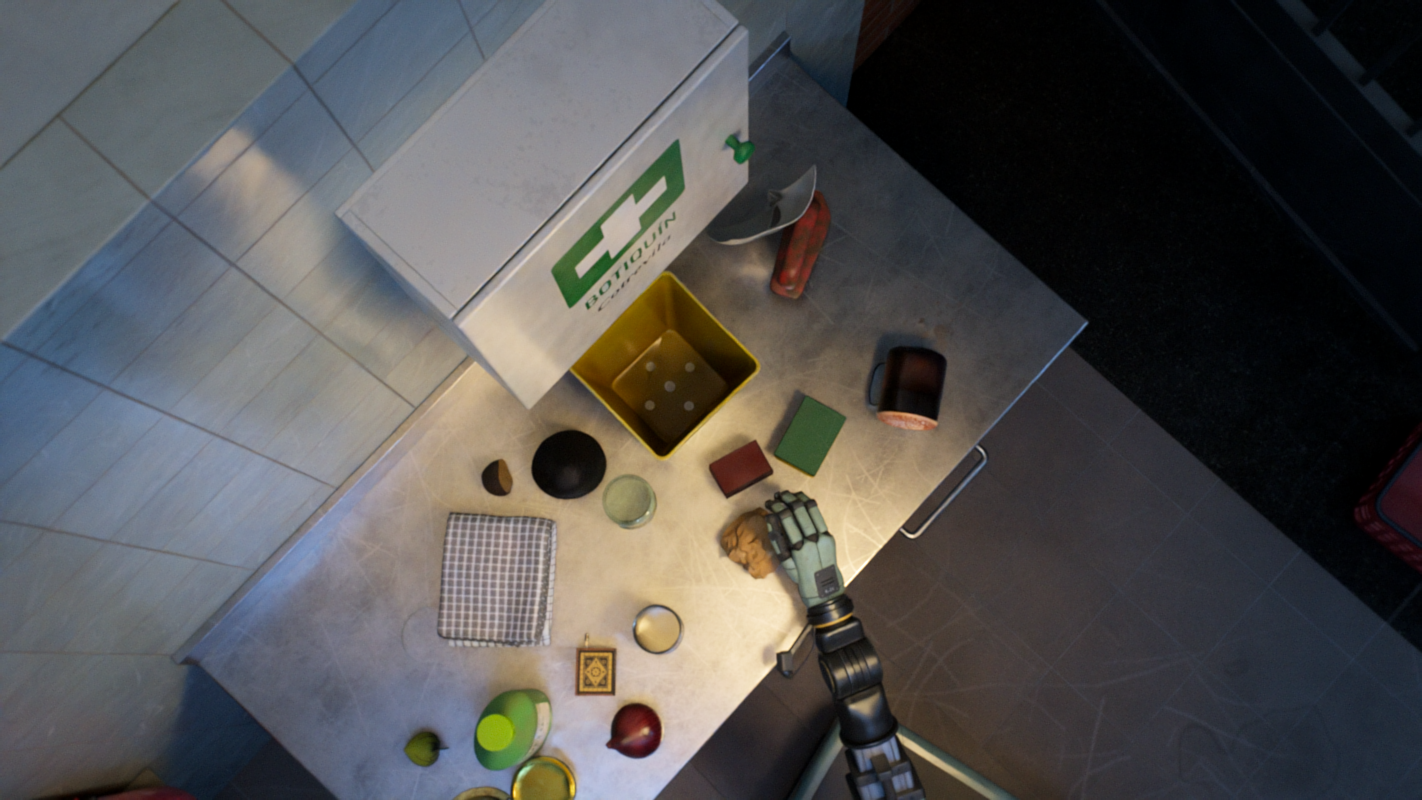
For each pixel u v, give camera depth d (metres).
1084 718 3.198
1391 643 3.221
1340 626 3.226
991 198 3.364
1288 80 2.952
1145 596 3.234
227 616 2.265
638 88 1.605
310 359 1.830
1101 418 3.290
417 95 1.542
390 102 1.507
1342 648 3.219
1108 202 3.362
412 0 1.396
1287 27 2.823
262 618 2.339
